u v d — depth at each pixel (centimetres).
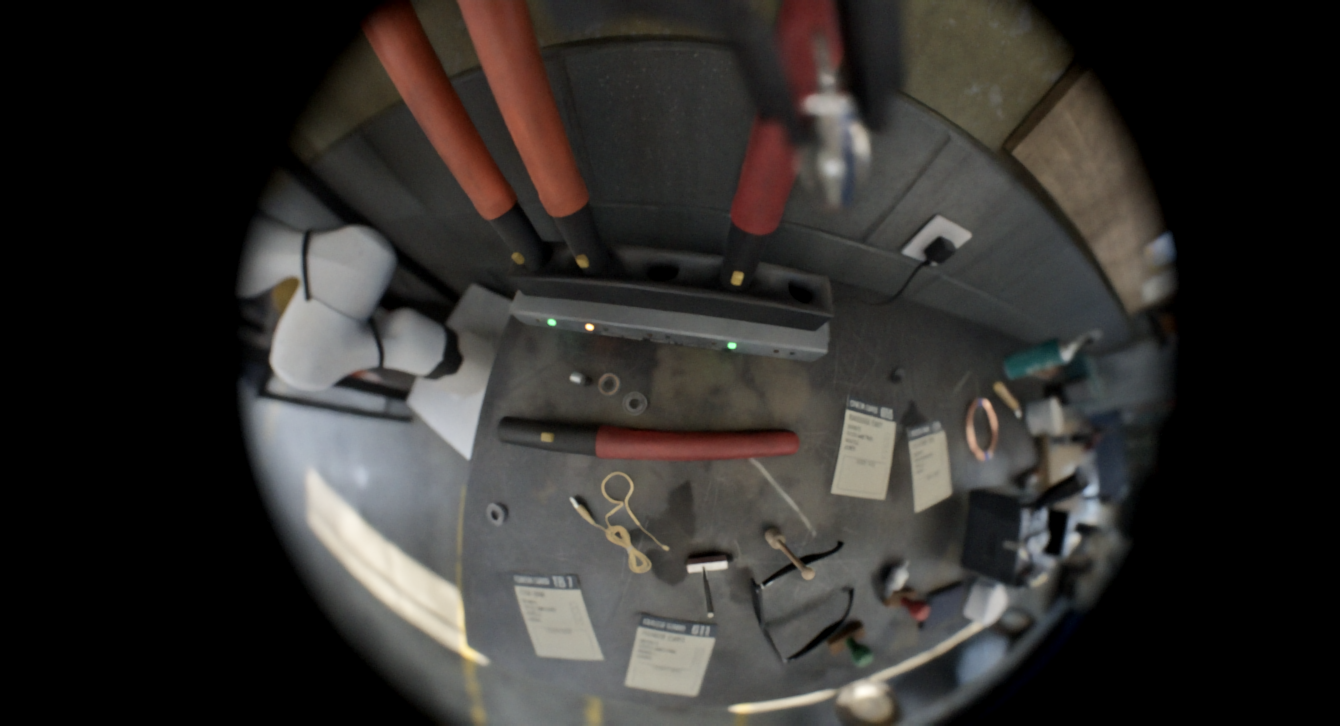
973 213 20.7
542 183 14.2
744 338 30.1
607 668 15.8
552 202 15.9
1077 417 37.7
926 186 20.3
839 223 29.5
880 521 26.8
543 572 20.7
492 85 7.1
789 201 27.8
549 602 18.9
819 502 27.8
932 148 16.3
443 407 39.6
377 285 17.5
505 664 12.7
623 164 24.6
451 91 7.3
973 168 15.7
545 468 26.2
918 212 24.0
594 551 23.0
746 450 26.8
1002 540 18.0
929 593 21.0
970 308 39.8
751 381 33.3
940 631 17.6
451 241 36.3
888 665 16.0
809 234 32.6
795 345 30.5
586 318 29.2
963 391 36.0
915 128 15.0
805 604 21.9
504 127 17.8
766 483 28.4
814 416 32.2
